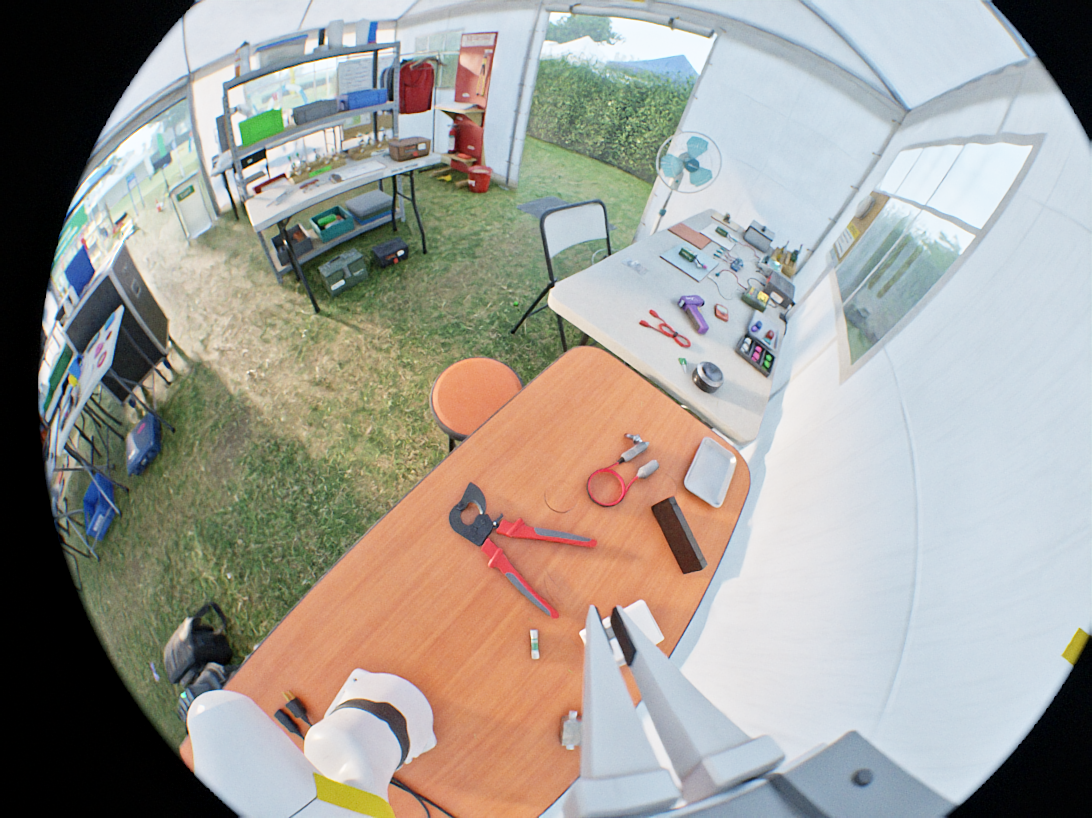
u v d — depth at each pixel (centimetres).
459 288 185.4
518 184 304.4
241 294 132.1
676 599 51.0
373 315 156.1
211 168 119.1
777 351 107.4
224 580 55.2
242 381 105.7
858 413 49.0
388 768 12.1
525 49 171.4
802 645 25.9
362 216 181.9
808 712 16.6
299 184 103.6
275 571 71.3
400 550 43.8
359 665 29.3
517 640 40.8
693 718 5.6
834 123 110.0
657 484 64.6
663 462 68.1
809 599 31.4
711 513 63.5
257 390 107.5
